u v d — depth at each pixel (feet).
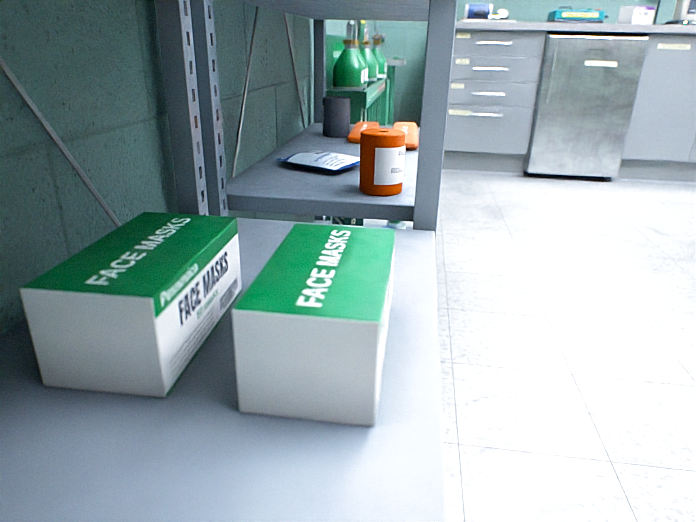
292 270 1.319
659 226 8.071
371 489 1.025
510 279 6.092
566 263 6.588
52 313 1.211
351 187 3.189
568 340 4.843
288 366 1.157
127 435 1.149
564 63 9.887
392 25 11.945
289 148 4.325
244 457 1.096
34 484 1.018
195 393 1.291
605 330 5.031
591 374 4.343
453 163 11.248
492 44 10.051
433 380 1.364
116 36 2.094
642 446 3.564
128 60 2.191
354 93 5.902
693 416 3.871
